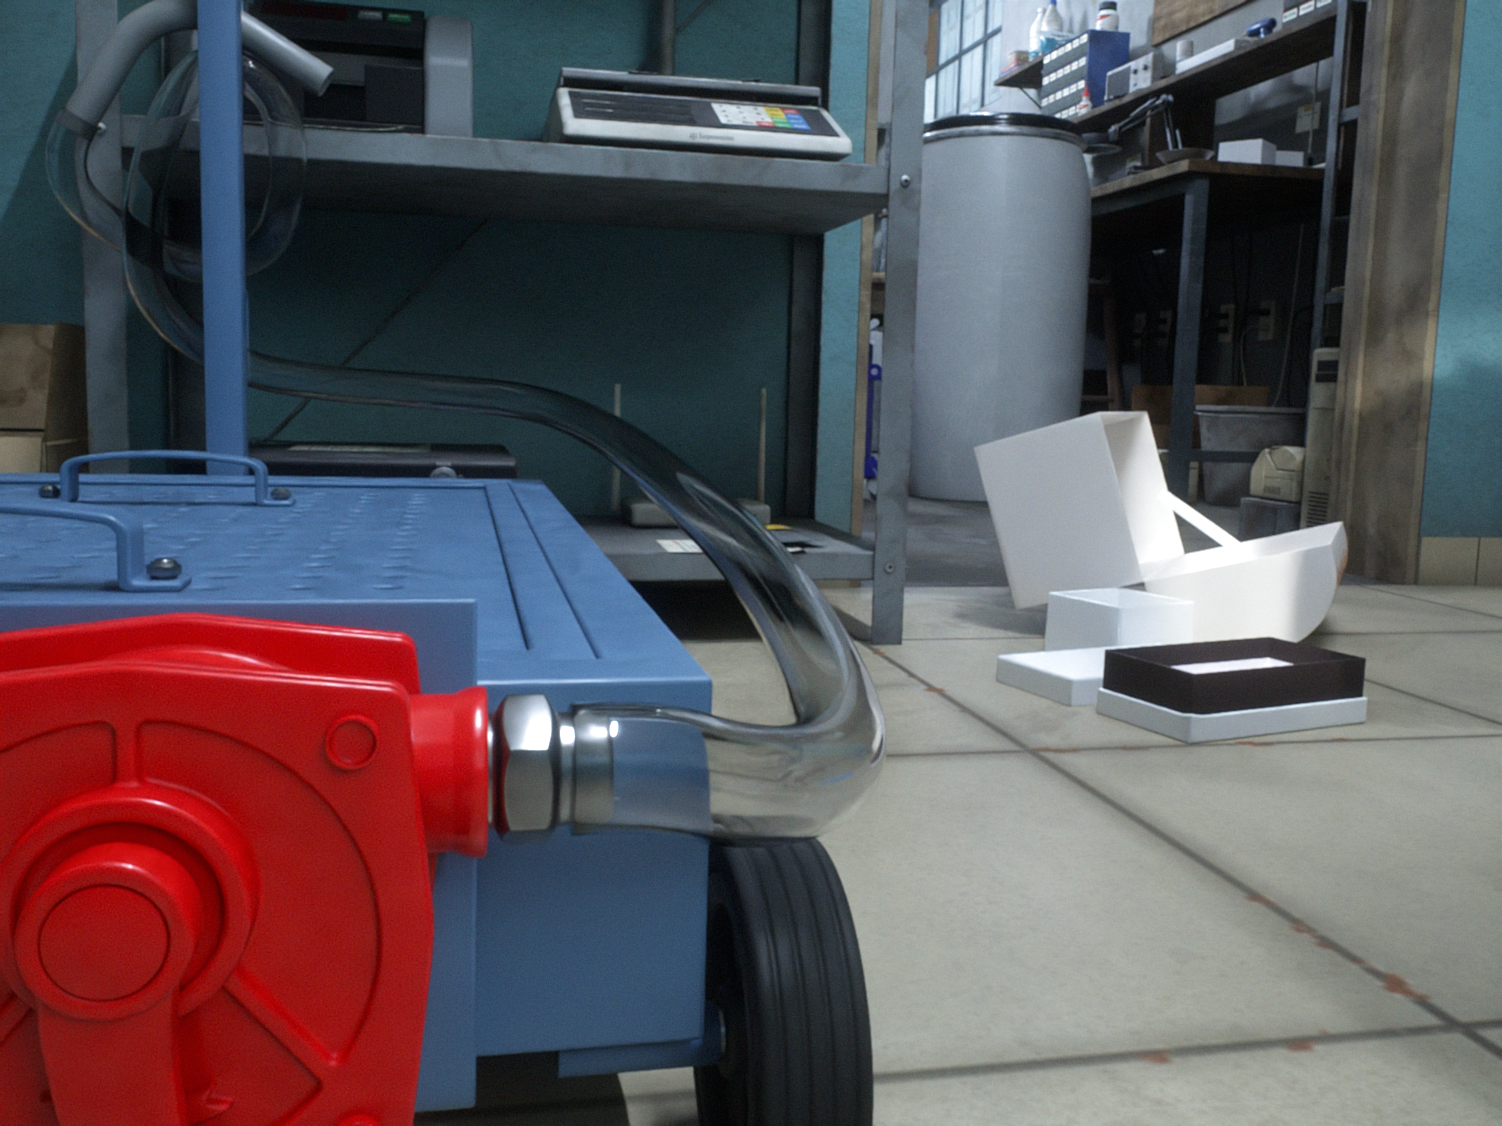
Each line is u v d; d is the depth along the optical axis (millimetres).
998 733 1070
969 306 3310
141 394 1621
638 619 482
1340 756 1029
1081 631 1376
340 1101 287
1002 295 3291
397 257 1665
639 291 1734
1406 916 709
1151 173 3387
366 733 277
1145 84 4408
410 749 282
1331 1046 562
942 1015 580
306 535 755
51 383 1326
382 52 1445
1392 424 2064
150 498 951
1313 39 3534
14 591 537
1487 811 899
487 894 383
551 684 380
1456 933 688
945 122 3347
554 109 1439
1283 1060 549
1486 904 729
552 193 1431
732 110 1427
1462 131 1962
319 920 285
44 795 270
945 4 7177
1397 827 859
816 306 1769
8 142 1557
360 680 283
